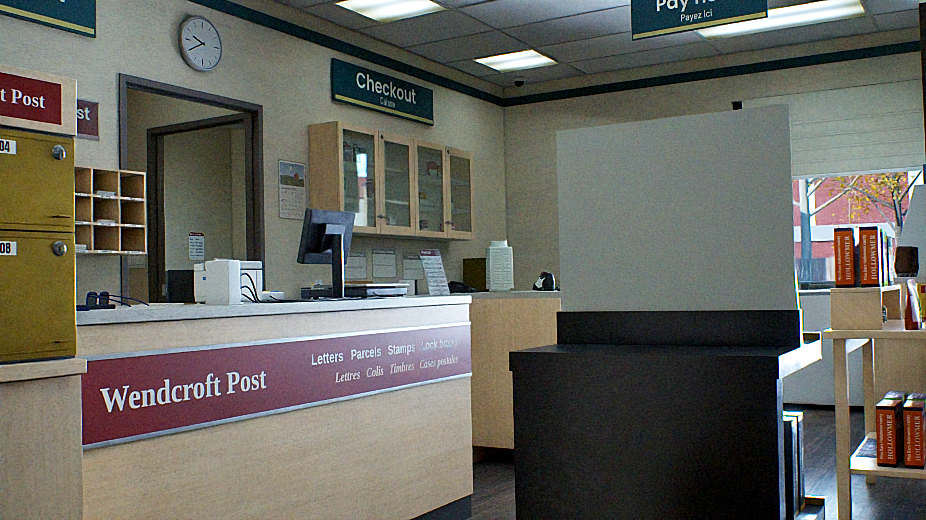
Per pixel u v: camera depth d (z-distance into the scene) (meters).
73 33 4.493
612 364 1.280
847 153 6.931
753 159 1.354
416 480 3.329
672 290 1.417
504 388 4.689
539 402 1.341
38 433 1.849
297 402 2.769
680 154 1.412
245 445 2.577
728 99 7.417
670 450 1.236
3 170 1.807
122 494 2.205
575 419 1.310
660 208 1.428
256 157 5.625
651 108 7.759
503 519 3.634
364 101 6.556
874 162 6.836
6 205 1.811
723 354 1.216
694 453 1.219
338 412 2.948
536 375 1.344
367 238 6.584
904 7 6.218
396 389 3.227
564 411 1.319
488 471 4.584
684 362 1.226
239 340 2.571
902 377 4.899
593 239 1.487
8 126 1.825
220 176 10.192
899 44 6.738
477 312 4.777
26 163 1.852
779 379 1.181
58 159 1.917
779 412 1.175
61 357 1.924
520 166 8.411
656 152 1.433
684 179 1.409
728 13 4.507
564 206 1.515
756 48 7.282
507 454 5.033
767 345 1.335
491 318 4.733
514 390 1.362
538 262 8.305
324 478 2.875
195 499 2.407
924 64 4.794
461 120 7.821
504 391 4.688
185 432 2.386
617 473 1.276
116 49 4.718
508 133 8.480
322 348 2.881
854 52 6.903
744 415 1.185
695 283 1.398
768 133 1.343
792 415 1.416
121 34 4.748
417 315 3.372
